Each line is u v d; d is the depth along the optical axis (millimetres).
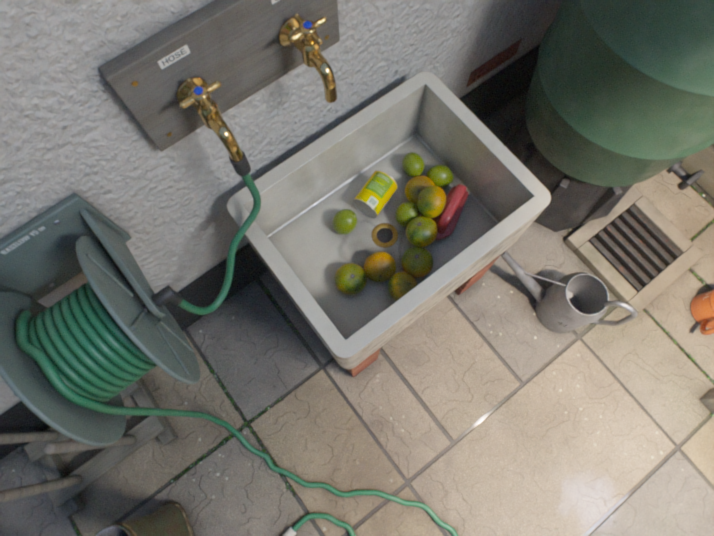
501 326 1577
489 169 1124
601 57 976
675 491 1422
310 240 1234
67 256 903
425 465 1458
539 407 1500
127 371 784
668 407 1495
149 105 726
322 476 1446
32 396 677
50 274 913
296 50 836
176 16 667
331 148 1087
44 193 767
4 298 785
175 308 1402
